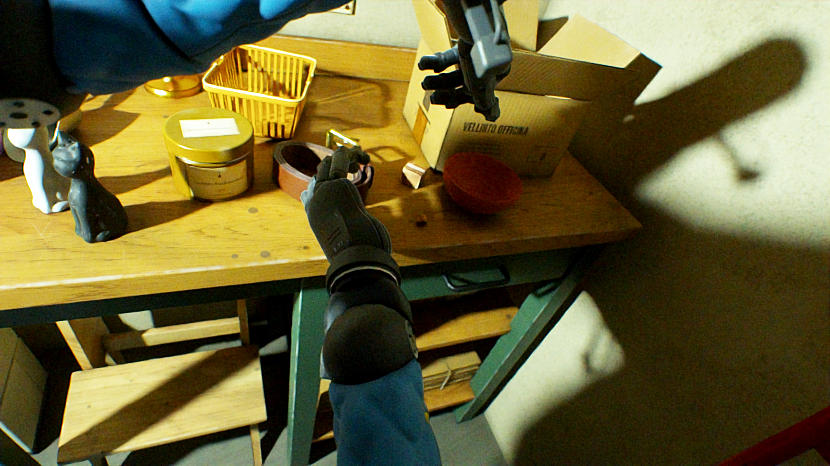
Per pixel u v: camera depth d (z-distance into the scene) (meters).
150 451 1.028
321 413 1.001
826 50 0.493
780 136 0.548
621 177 0.786
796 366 0.551
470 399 1.156
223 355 0.999
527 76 0.553
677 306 0.703
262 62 0.687
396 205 0.589
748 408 0.611
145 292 0.430
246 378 0.972
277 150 0.553
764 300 0.582
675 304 0.706
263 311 1.351
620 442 0.835
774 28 0.542
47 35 0.213
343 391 0.280
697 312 0.672
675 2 0.661
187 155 0.459
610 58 0.653
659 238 0.724
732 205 0.611
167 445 1.047
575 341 0.930
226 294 0.518
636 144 0.750
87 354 0.881
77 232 0.421
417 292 0.665
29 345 1.109
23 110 0.224
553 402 1.013
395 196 0.603
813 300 0.529
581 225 0.662
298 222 0.519
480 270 0.682
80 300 0.408
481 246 0.580
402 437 0.256
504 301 1.033
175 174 0.492
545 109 0.637
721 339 0.640
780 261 0.560
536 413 1.077
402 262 0.545
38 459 0.955
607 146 0.809
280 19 0.232
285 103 0.571
